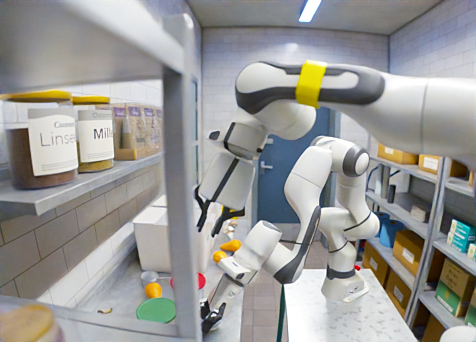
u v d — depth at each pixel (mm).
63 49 138
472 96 250
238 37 2804
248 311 2106
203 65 2890
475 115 247
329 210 1010
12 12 86
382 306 937
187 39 250
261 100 409
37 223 647
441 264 1473
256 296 2315
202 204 540
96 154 629
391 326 822
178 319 315
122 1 121
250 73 419
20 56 143
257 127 529
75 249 819
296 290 1091
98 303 899
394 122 313
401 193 2352
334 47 2760
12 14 88
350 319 884
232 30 2791
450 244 1244
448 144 280
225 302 666
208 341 760
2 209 390
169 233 290
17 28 101
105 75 234
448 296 1235
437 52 1887
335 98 336
